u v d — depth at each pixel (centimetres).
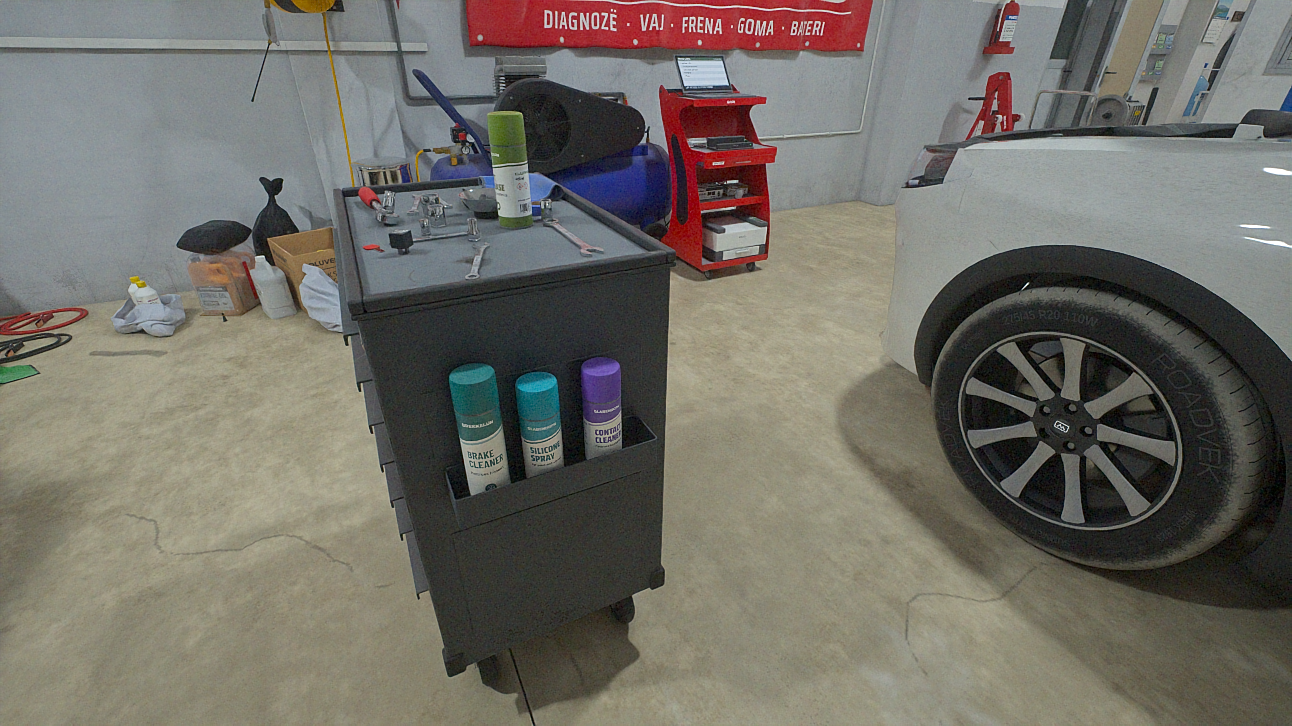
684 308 306.6
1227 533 121.6
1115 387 137.5
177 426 207.4
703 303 312.9
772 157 327.2
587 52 363.9
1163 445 127.5
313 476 184.2
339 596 144.2
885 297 323.4
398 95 326.4
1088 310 133.5
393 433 81.9
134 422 209.3
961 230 158.4
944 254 165.7
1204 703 122.8
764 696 123.1
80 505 171.5
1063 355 155.0
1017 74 559.0
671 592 146.4
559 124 313.2
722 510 172.6
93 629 135.4
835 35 437.7
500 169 100.4
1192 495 123.3
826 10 424.6
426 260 89.8
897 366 252.7
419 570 110.6
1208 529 122.4
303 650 131.3
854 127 492.9
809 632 136.7
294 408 218.4
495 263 88.9
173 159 293.0
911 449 200.1
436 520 92.2
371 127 317.0
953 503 176.4
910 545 161.2
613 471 94.1
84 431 204.1
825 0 420.6
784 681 126.1
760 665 129.3
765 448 199.7
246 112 298.3
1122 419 141.6
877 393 232.6
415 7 312.0
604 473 93.3
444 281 81.9
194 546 158.0
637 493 111.6
